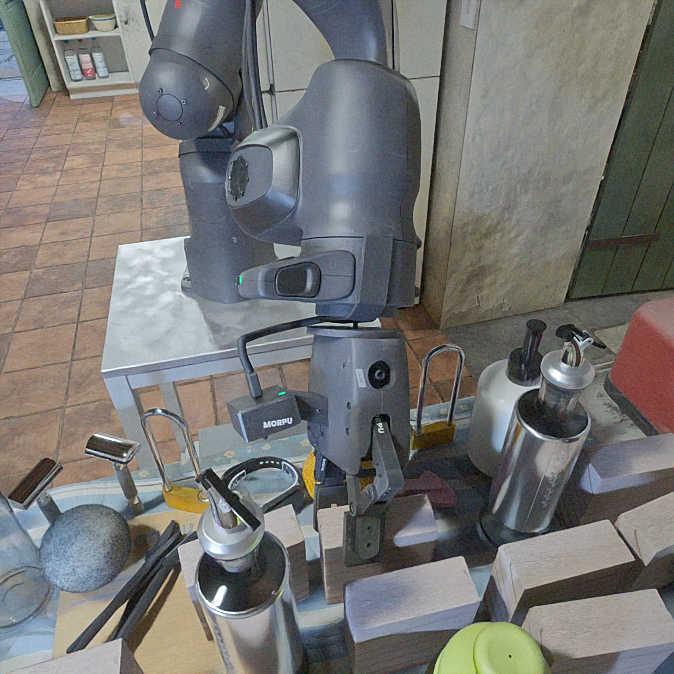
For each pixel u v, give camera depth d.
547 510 0.443
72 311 2.293
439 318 2.126
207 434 1.333
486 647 0.294
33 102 4.538
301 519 0.525
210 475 0.264
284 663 0.352
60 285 2.450
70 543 0.432
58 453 1.705
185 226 2.866
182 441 1.412
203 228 0.850
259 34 1.474
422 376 0.520
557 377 0.369
